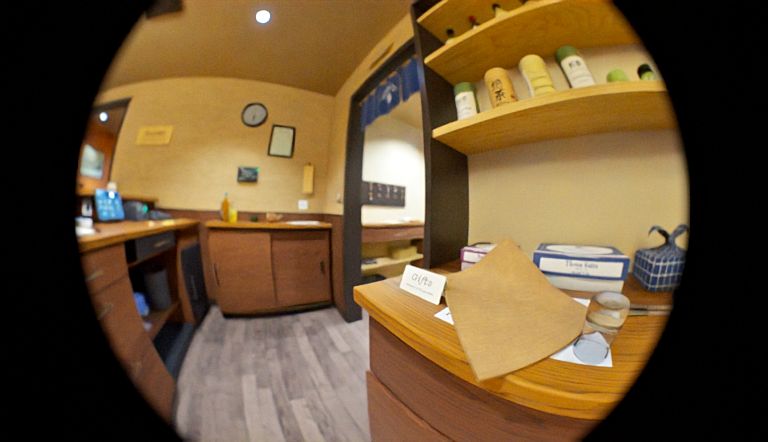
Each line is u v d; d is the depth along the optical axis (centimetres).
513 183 41.2
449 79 49.7
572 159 26.5
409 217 260.5
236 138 128.5
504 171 43.5
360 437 31.6
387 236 191.6
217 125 114.2
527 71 23.9
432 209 41.5
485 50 32.8
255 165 142.3
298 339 102.0
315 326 123.5
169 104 71.2
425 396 15.7
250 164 139.2
